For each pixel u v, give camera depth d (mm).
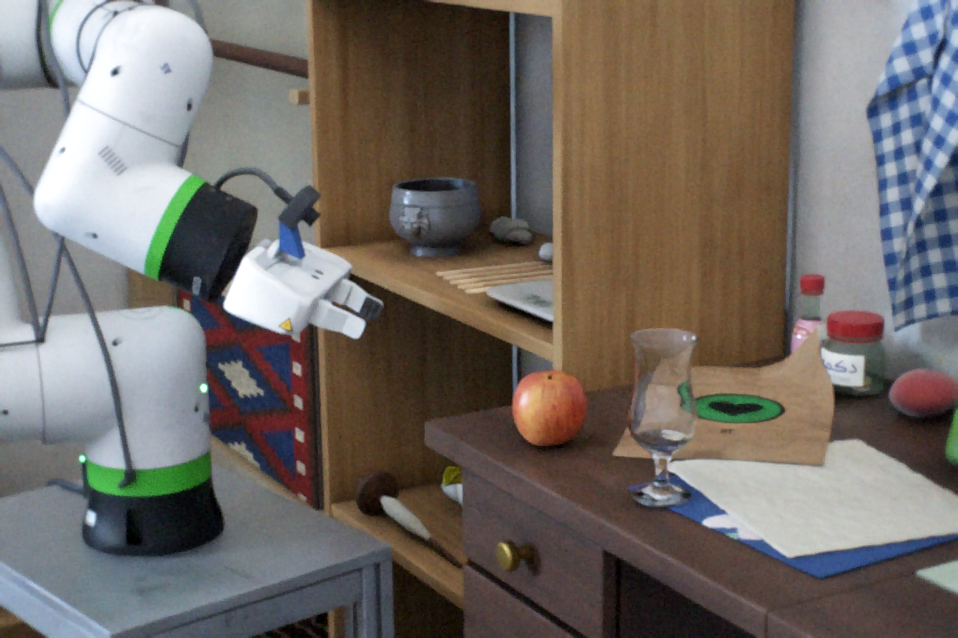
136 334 1887
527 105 2453
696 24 1854
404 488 2510
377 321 2432
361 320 1612
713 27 1865
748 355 1984
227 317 3058
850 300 1920
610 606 1512
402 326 2453
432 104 2403
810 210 1958
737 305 1961
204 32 1641
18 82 2003
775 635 1279
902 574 1349
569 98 1796
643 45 1827
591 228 1843
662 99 1853
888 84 1706
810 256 1969
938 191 1712
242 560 1900
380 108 2365
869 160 1864
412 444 2501
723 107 1894
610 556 1501
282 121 2778
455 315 2058
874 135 1738
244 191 2955
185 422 1910
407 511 2335
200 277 1623
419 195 2265
